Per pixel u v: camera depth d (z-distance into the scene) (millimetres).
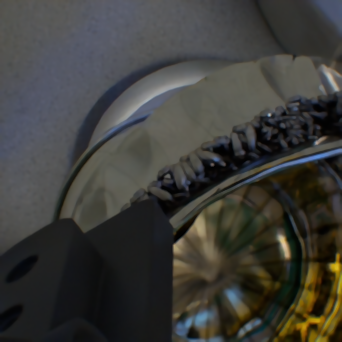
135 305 103
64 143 418
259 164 133
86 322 90
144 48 428
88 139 420
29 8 426
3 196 413
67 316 100
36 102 420
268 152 133
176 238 139
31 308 102
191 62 417
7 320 106
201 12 433
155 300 105
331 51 388
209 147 137
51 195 415
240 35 433
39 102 420
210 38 431
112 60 426
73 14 427
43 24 425
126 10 430
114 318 104
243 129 138
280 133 136
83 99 422
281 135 134
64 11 427
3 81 420
